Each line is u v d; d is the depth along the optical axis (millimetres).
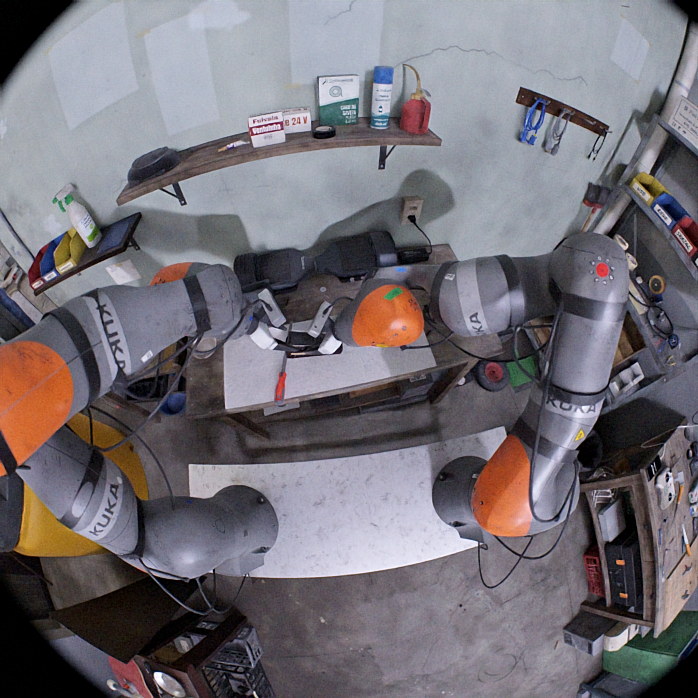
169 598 712
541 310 422
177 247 874
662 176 774
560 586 1053
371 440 1570
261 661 758
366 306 525
